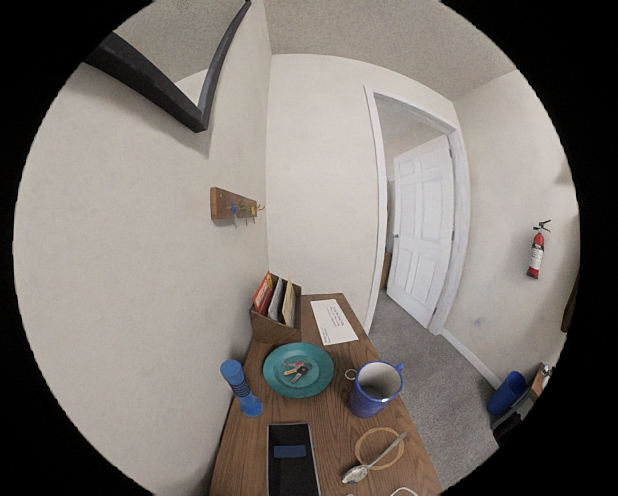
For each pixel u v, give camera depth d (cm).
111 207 6.2
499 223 47.5
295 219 78.5
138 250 9.6
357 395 15.4
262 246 68.2
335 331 41.0
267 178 73.8
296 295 62.1
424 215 127.4
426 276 125.9
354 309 90.6
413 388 59.8
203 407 12.6
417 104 58.2
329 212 77.9
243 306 39.5
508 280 38.1
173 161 13.2
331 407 18.3
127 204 7.9
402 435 8.6
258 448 10.0
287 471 5.9
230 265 32.9
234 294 34.0
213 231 25.4
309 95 62.3
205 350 18.5
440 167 92.9
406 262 161.6
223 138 25.1
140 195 9.3
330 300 59.2
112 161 5.2
